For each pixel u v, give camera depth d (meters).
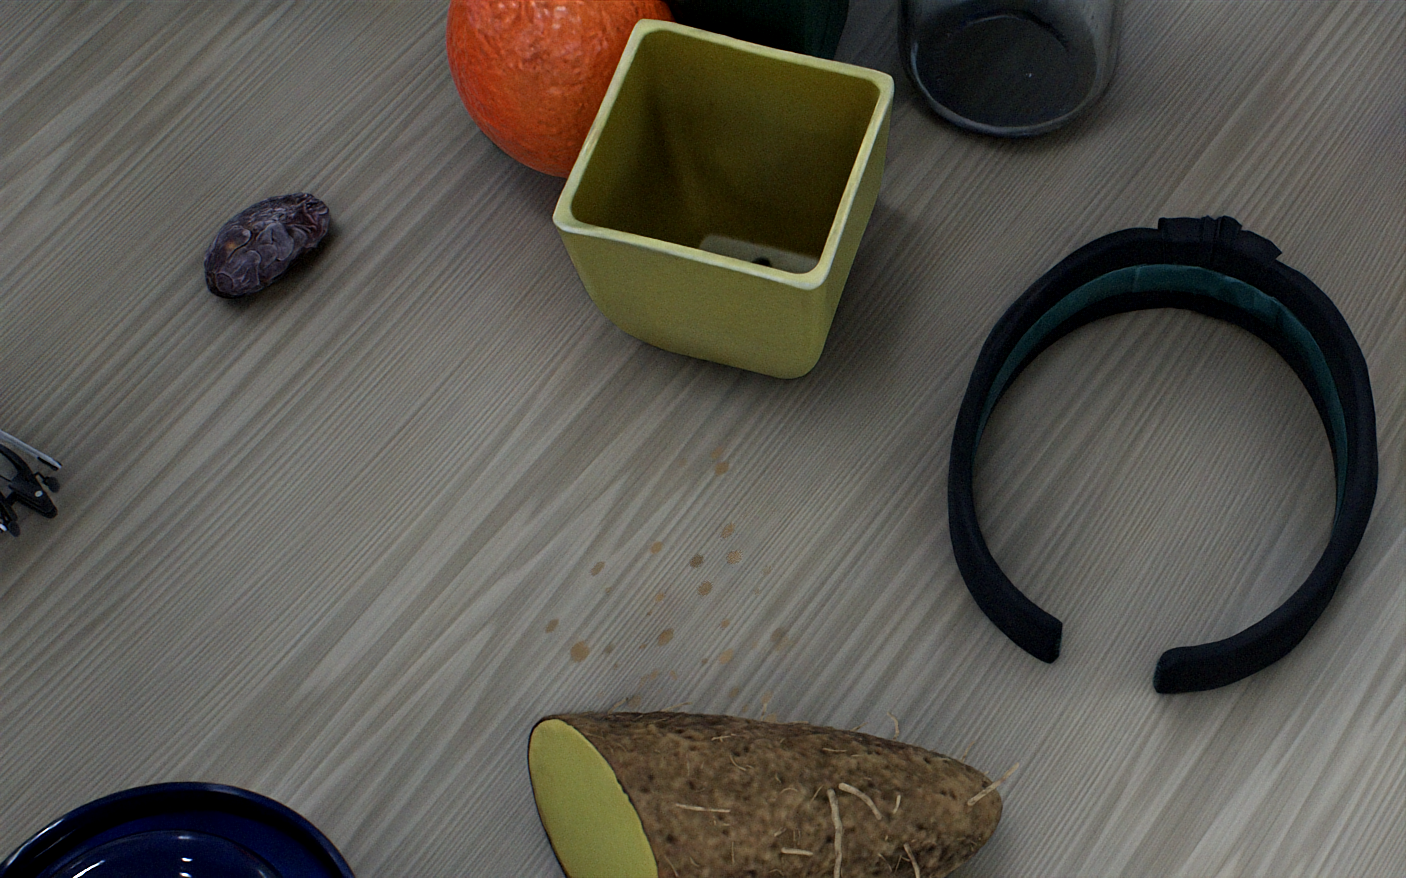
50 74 0.825
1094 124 0.857
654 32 0.748
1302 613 0.737
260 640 0.732
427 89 0.837
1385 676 0.762
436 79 0.839
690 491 0.771
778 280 0.705
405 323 0.791
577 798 0.673
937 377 0.800
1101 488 0.785
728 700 0.737
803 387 0.793
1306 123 0.866
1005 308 0.816
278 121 0.824
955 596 0.761
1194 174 0.850
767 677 0.742
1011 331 0.766
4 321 0.777
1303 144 0.861
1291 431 0.803
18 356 0.771
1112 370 0.808
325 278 0.796
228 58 0.835
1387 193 0.854
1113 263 0.787
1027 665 0.752
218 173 0.812
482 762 0.720
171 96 0.825
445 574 0.748
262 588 0.740
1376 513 0.791
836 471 0.779
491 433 0.774
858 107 0.757
